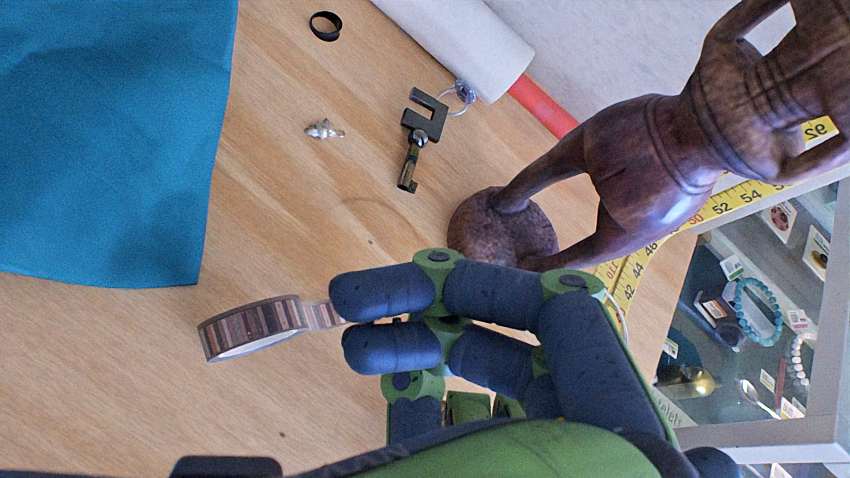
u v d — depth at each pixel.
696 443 0.466
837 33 0.184
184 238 0.272
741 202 0.376
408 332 0.161
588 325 0.131
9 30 0.251
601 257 0.289
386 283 0.157
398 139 0.356
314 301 0.296
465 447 0.078
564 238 0.396
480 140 0.387
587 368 0.118
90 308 0.251
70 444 0.233
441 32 0.360
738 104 0.212
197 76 0.285
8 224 0.230
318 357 0.291
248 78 0.321
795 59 0.196
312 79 0.340
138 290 0.262
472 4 0.359
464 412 0.212
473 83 0.378
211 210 0.289
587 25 0.386
